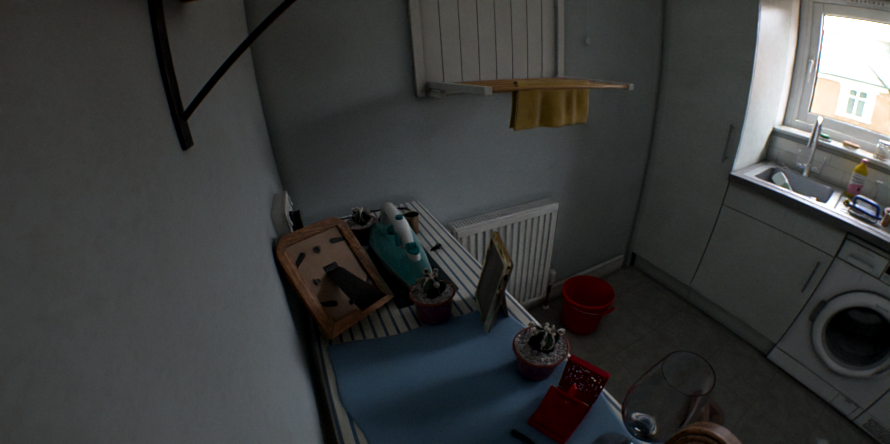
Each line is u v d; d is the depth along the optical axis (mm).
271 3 729
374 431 418
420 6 889
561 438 378
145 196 170
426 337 594
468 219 1304
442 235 937
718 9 1009
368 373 521
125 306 122
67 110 96
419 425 428
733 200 1253
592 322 1505
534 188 1416
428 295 613
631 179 1689
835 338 949
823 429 735
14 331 52
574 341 1540
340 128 983
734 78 1078
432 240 915
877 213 686
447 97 1075
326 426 471
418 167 1153
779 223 1051
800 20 1041
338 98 938
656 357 1362
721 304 1398
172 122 229
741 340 1326
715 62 1133
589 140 1425
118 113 144
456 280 749
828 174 1078
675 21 1229
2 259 54
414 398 473
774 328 1109
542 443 385
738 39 989
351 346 577
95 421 72
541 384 479
